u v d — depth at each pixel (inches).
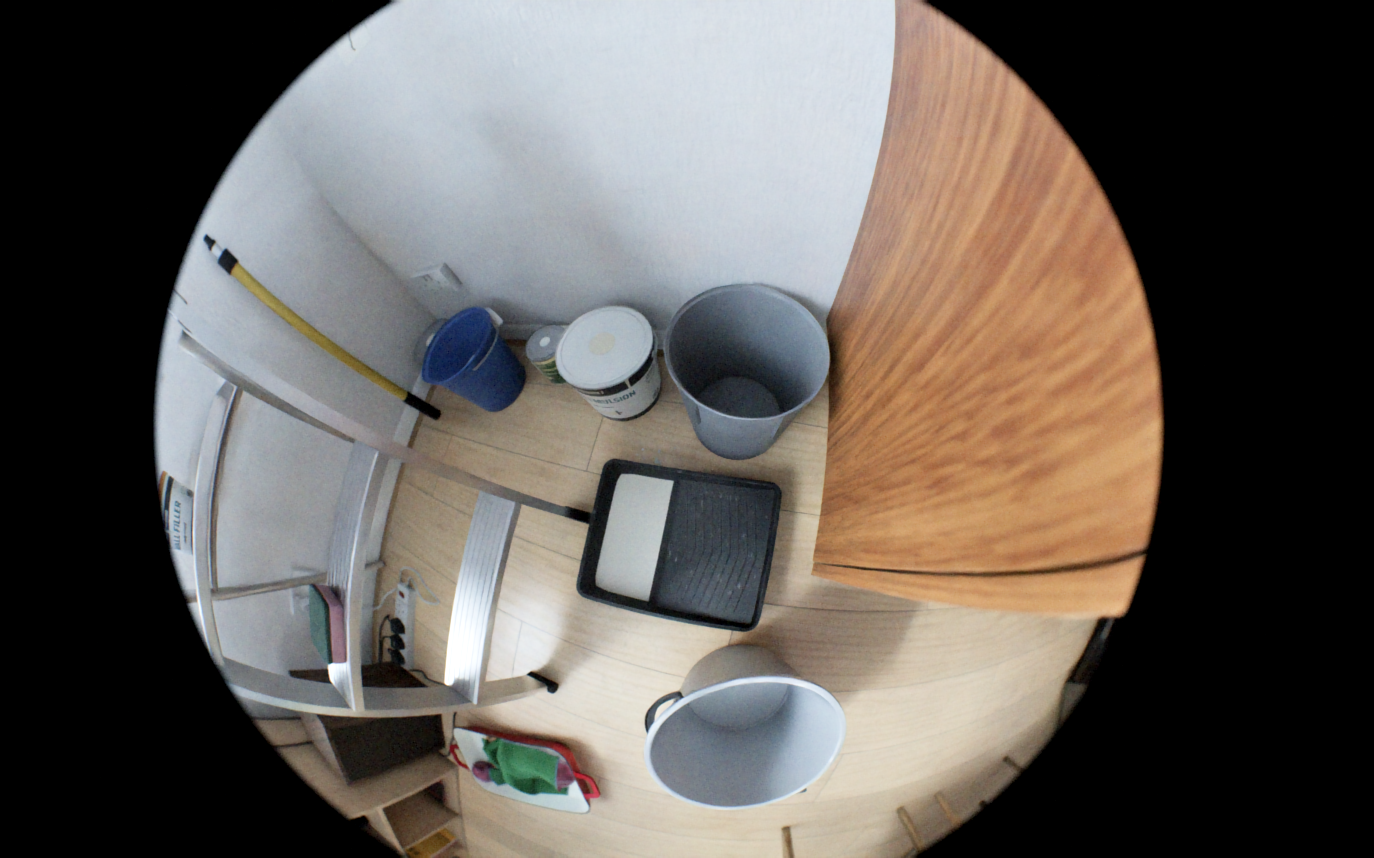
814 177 10.86
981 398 4.27
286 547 13.37
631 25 4.79
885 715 13.68
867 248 11.20
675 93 8.35
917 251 6.73
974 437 4.44
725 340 23.20
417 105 7.02
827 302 18.83
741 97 7.91
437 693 11.66
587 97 8.82
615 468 24.90
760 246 16.40
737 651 17.46
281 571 11.94
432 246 20.10
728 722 16.76
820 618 19.23
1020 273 2.50
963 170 3.11
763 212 14.03
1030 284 2.29
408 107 6.88
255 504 10.22
